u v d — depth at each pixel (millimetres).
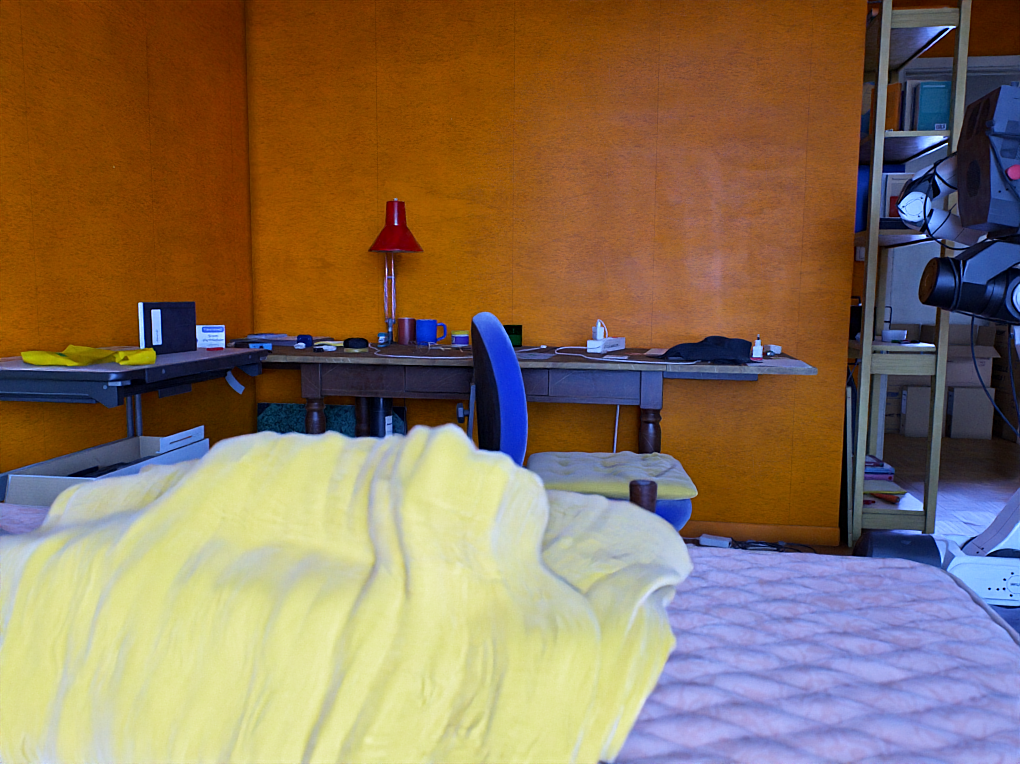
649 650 675
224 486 721
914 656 922
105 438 2355
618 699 608
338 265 3187
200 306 2855
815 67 2864
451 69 3042
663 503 1858
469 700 605
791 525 3050
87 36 2234
